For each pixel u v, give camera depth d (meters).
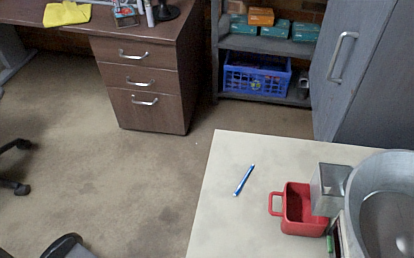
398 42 0.653
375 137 0.878
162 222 1.459
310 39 1.813
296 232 0.590
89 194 1.519
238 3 1.946
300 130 1.995
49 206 1.454
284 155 0.747
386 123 0.834
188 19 1.554
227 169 0.700
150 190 1.571
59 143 1.714
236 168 0.704
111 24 1.358
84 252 1.218
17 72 2.087
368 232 0.491
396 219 0.514
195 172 1.678
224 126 1.945
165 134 1.845
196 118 1.968
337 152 0.773
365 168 0.501
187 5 1.567
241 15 1.845
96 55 1.433
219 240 0.583
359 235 0.440
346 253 0.478
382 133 0.864
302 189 0.641
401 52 0.671
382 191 0.551
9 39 1.995
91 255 1.213
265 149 0.754
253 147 0.754
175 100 1.615
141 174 1.632
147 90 1.575
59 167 1.607
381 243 0.481
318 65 1.227
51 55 2.257
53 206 1.456
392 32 0.637
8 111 1.836
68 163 1.630
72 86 2.049
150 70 1.479
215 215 0.617
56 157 1.648
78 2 1.464
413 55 0.674
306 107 2.163
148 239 1.396
